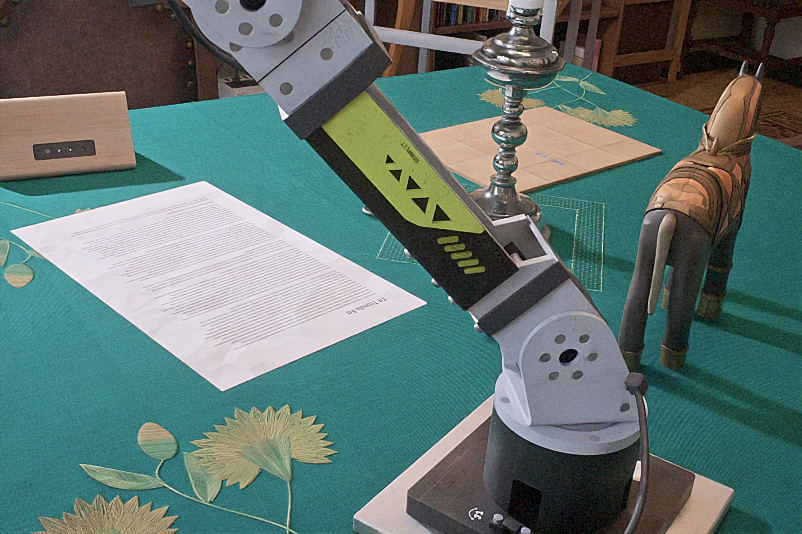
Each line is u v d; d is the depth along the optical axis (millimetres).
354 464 692
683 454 730
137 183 1102
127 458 679
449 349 838
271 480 670
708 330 901
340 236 1020
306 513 643
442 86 1522
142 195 1074
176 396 748
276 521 635
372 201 495
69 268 914
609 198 1167
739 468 720
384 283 934
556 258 534
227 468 678
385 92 1473
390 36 1867
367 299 904
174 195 1080
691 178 763
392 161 487
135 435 703
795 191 1232
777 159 1331
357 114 471
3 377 754
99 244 962
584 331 550
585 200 1156
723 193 771
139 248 961
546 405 570
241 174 1148
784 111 4164
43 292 872
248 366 791
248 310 870
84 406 729
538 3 942
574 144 1315
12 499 635
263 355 807
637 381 563
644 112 1478
